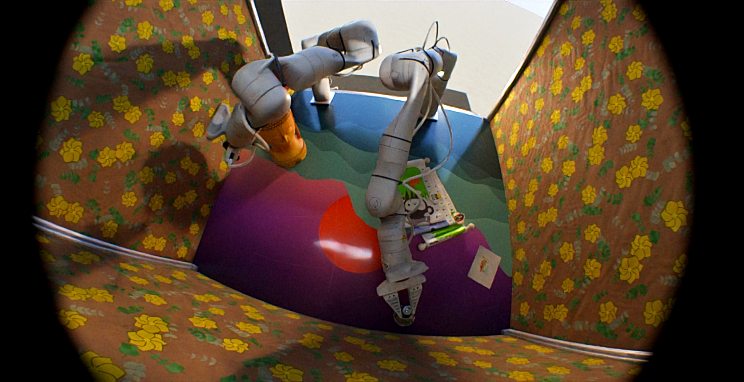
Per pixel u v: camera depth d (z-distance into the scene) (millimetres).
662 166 120
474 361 282
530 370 198
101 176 229
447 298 541
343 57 346
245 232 633
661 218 117
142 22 215
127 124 279
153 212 398
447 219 649
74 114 136
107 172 244
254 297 532
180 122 454
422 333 493
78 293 78
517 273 535
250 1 529
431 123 882
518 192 625
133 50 228
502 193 714
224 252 594
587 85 300
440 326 500
